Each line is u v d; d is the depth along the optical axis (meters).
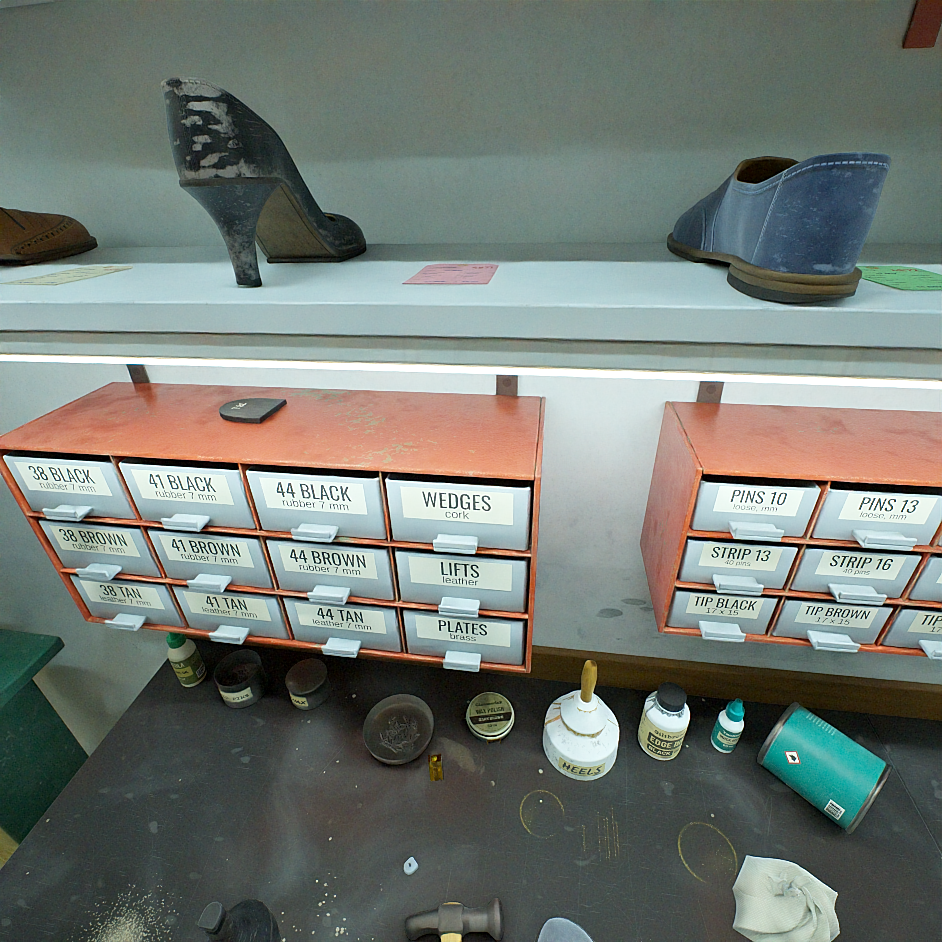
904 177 0.478
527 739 0.803
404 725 0.814
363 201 0.562
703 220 0.405
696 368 0.309
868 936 0.581
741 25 0.442
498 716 0.813
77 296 0.357
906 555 0.500
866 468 0.475
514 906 0.618
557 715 0.768
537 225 0.549
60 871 0.656
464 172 0.533
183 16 0.498
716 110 0.475
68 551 0.642
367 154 0.538
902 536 0.480
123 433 0.578
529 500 0.499
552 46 0.469
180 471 0.545
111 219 0.614
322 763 0.777
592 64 0.472
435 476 0.658
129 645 1.073
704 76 0.464
